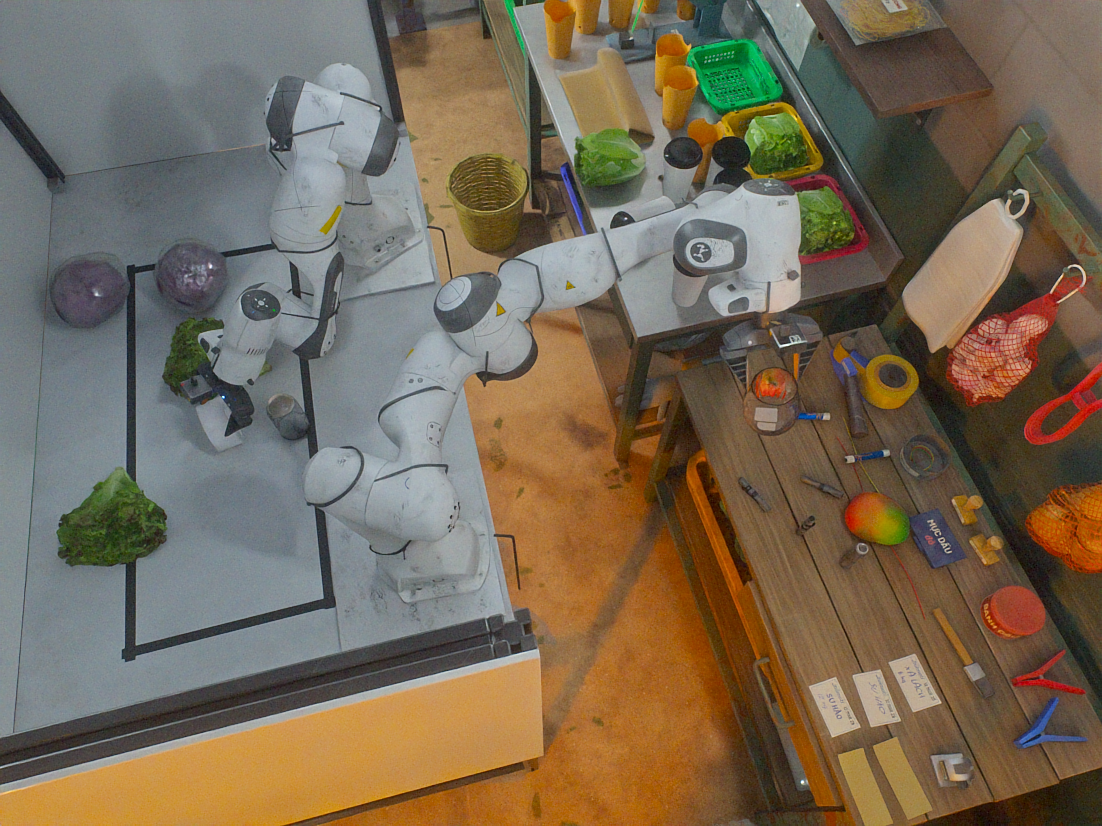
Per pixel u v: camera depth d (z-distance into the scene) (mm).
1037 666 1459
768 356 1773
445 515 1191
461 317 1225
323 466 1209
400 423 1234
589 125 2040
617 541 2337
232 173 2023
